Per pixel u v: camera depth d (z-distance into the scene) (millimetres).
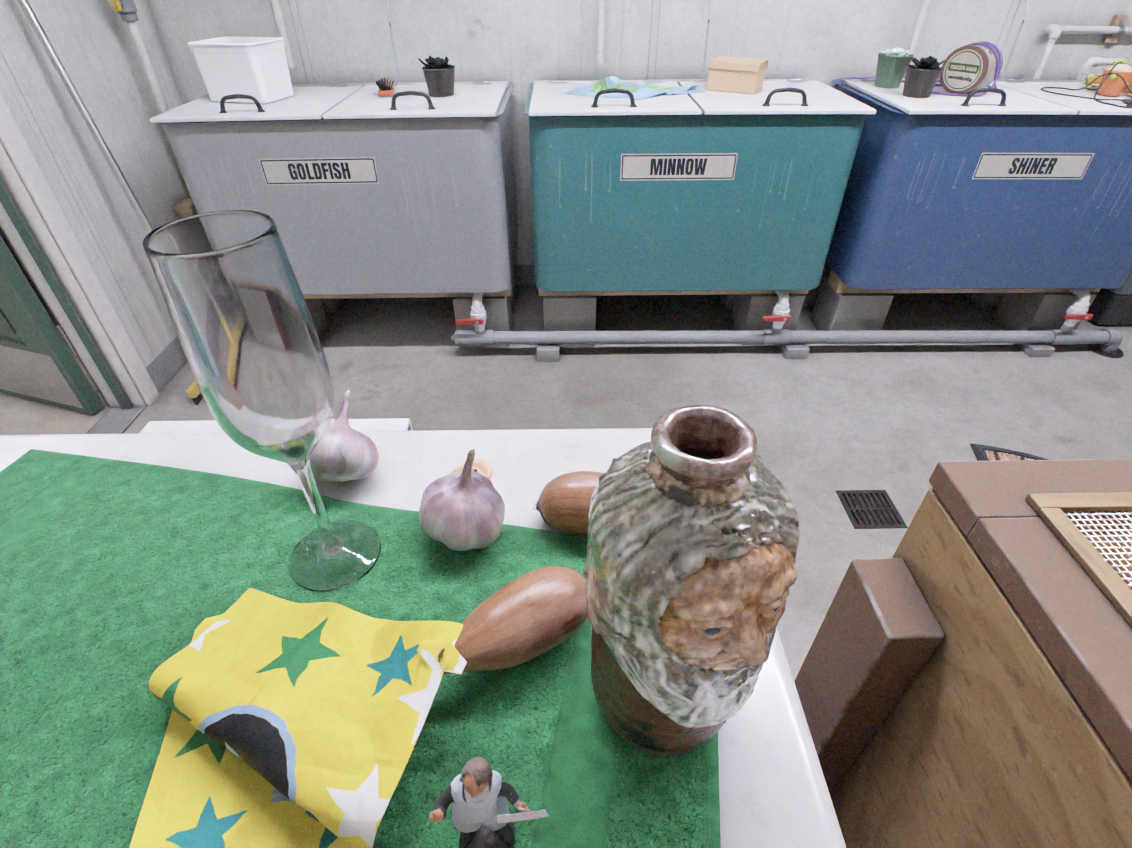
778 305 2045
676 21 2003
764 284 1980
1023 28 2014
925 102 1710
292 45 2038
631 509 206
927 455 1734
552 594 314
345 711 272
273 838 257
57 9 1599
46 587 369
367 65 2078
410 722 263
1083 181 1769
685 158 1726
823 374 2067
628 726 271
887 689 419
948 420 1861
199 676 295
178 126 1661
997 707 332
